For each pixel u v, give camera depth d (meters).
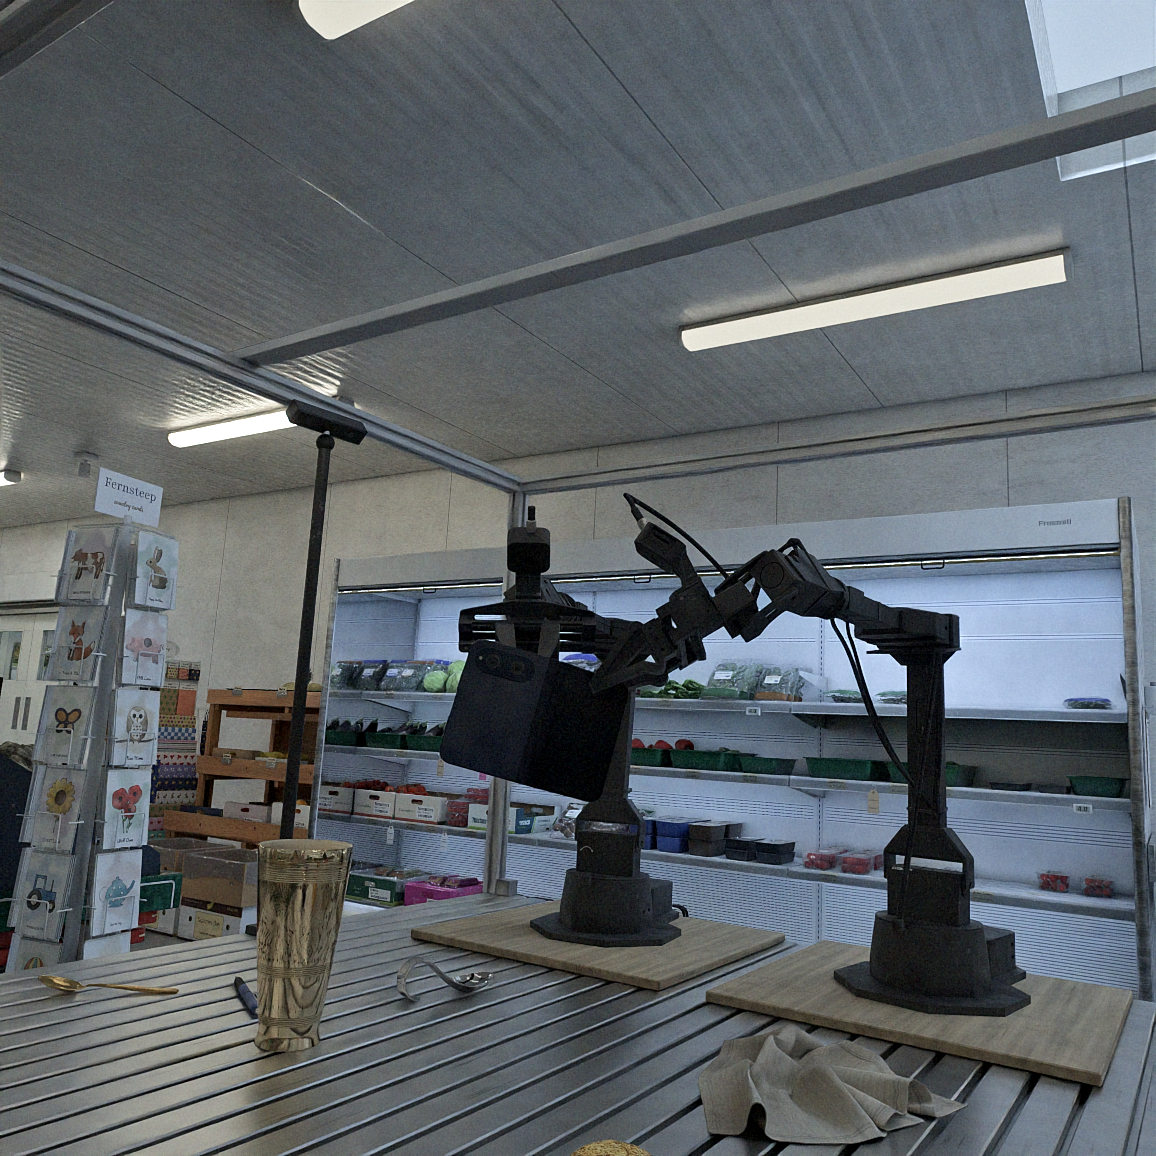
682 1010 1.035
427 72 2.565
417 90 2.640
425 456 1.630
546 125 2.762
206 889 4.999
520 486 1.840
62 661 2.266
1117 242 3.224
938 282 3.479
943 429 1.415
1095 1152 0.713
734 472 5.268
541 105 2.676
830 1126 0.732
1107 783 3.391
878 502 4.813
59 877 2.168
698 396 4.856
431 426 5.557
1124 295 3.585
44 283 1.091
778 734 4.446
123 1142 0.646
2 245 3.648
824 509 4.958
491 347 4.373
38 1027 0.877
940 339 4.045
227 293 3.959
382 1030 0.913
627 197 3.108
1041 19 2.568
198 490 7.416
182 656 7.577
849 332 4.023
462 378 4.776
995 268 3.389
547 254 3.502
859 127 2.699
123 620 2.489
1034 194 2.975
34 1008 0.926
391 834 5.031
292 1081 0.772
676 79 2.543
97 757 2.316
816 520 4.971
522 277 1.044
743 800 4.483
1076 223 3.123
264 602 7.164
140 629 2.338
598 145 2.843
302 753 6.418
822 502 4.970
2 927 2.377
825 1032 0.981
